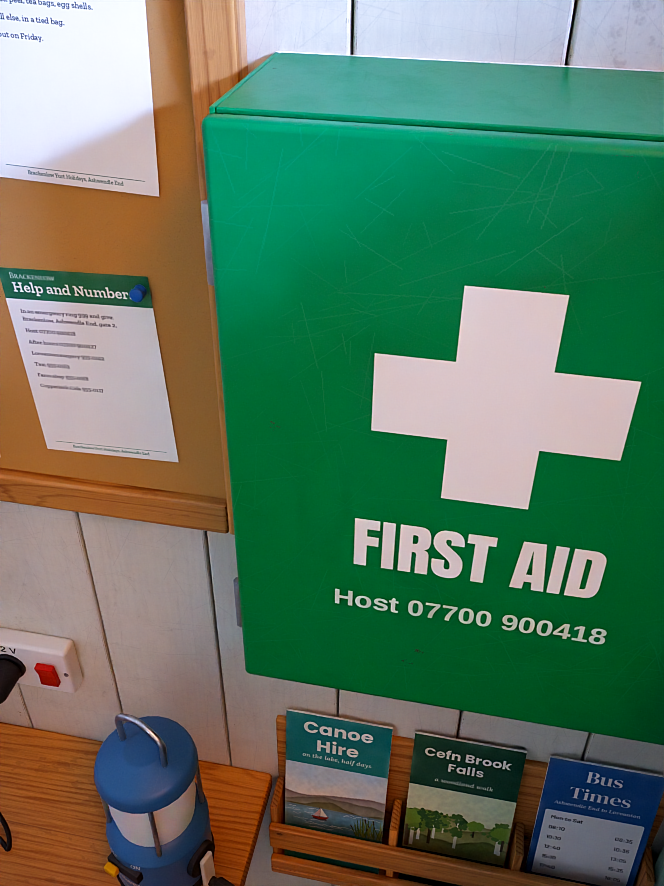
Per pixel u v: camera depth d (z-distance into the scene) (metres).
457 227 0.349
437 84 0.388
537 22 0.413
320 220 0.359
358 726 0.763
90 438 0.619
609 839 0.766
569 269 0.350
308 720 0.772
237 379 0.416
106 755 0.679
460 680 0.514
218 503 0.624
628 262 0.343
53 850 0.783
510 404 0.393
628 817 0.748
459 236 0.351
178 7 0.433
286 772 0.810
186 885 0.737
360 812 0.816
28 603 0.768
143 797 0.653
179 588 0.714
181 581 0.708
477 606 0.474
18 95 0.477
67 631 0.781
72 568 0.727
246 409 0.426
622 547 0.429
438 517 0.442
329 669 0.533
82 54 0.456
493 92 0.377
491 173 0.333
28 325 0.570
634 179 0.324
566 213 0.336
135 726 0.700
